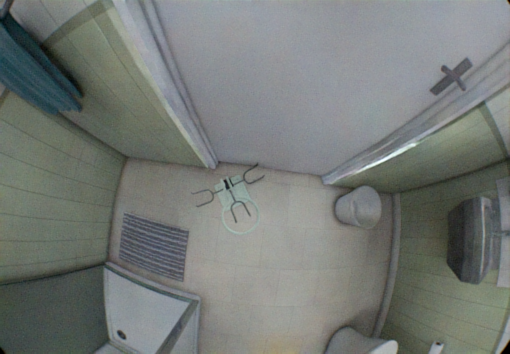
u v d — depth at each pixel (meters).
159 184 1.037
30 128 0.246
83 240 0.618
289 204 1.047
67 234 0.494
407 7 0.093
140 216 0.959
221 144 0.824
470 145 0.235
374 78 0.280
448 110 0.207
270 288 0.874
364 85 0.312
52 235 0.383
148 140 0.710
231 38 0.263
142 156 1.017
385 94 0.311
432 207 0.656
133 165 1.066
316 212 1.038
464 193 0.407
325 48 0.251
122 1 0.108
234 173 1.090
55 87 0.177
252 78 0.378
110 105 0.408
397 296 0.698
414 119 0.340
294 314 0.813
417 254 0.682
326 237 0.989
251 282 0.883
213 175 1.079
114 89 0.331
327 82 0.343
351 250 0.961
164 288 0.789
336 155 0.747
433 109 0.256
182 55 0.307
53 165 0.417
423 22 0.098
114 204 0.963
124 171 1.046
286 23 0.216
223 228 0.981
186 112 0.501
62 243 0.444
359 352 0.419
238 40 0.268
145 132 0.620
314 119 0.509
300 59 0.295
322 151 0.734
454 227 0.354
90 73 0.247
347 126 0.502
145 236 0.907
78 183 0.609
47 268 0.292
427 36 0.116
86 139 0.640
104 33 0.155
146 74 0.306
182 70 0.356
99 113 0.453
